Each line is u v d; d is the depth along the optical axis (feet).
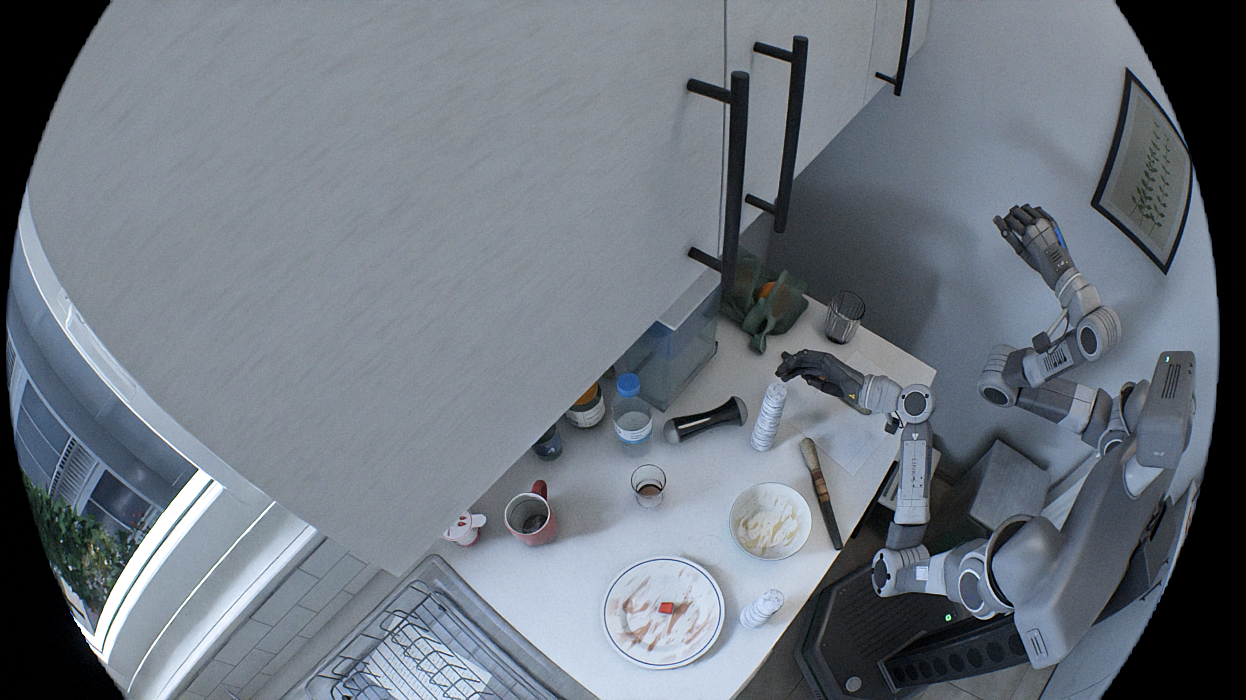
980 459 4.732
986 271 3.728
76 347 1.100
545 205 0.964
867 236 4.493
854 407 3.282
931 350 4.751
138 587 1.601
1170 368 1.100
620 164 1.071
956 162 3.341
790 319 3.695
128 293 0.421
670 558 2.814
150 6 0.257
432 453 1.059
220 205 0.491
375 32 0.536
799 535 2.740
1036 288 3.397
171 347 0.505
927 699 4.122
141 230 0.408
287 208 0.574
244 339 0.603
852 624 4.241
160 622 1.790
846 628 4.228
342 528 0.932
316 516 0.859
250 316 0.597
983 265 3.719
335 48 0.507
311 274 0.652
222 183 0.480
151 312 0.461
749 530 2.875
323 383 0.754
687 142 1.221
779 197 1.530
